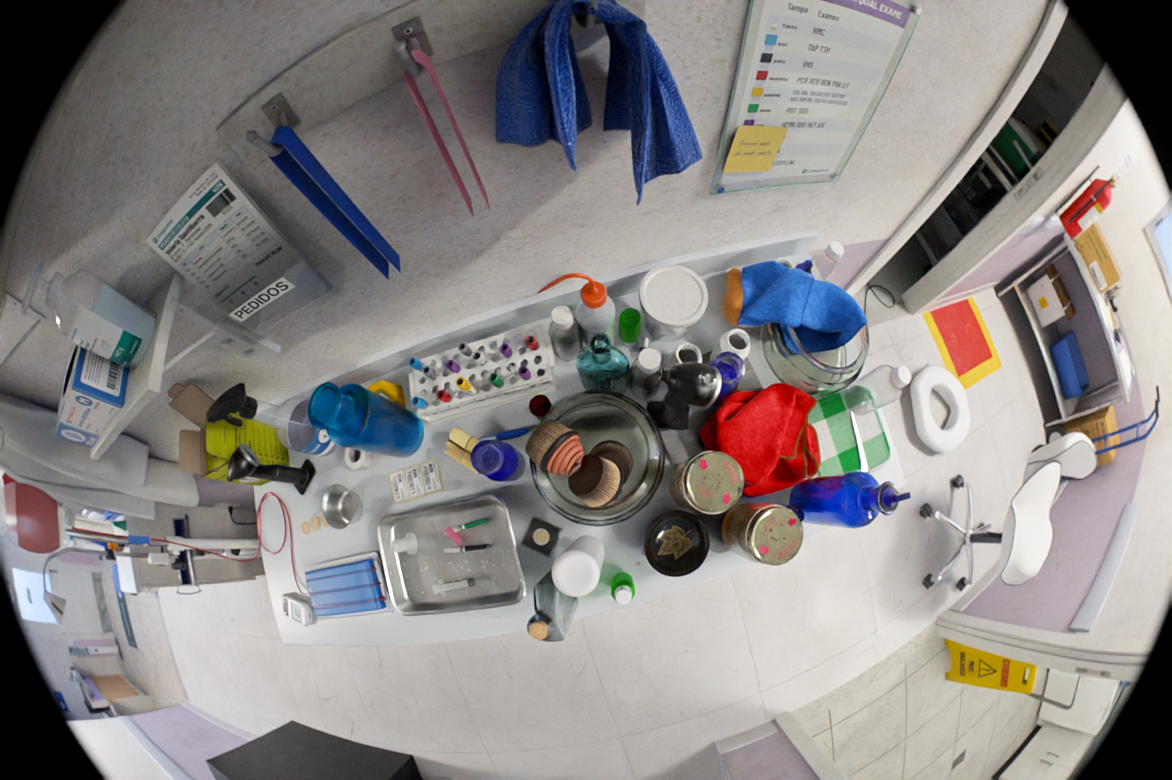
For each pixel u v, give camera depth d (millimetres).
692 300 520
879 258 720
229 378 448
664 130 242
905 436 1305
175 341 306
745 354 506
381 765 943
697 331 599
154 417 407
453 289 493
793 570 1222
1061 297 911
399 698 1171
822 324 531
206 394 415
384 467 579
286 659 1217
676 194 432
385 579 521
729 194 450
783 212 510
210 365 394
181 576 566
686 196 439
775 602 1196
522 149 313
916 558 1155
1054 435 1063
